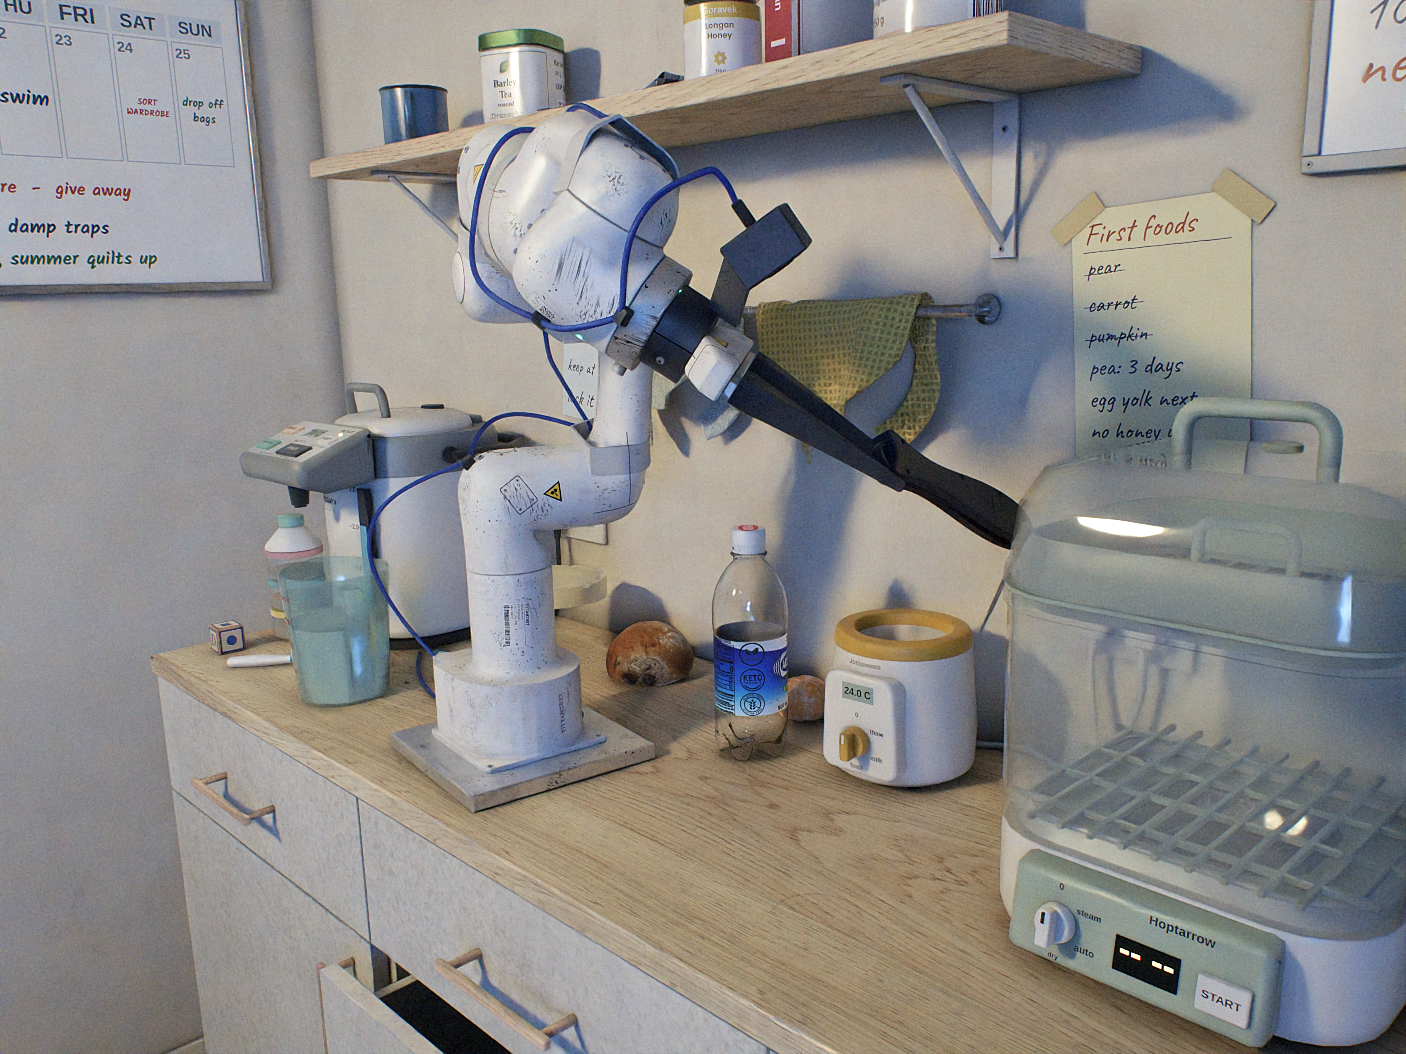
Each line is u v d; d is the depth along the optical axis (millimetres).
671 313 743
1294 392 877
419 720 1220
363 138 1802
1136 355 960
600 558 1537
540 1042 849
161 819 1860
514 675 1065
